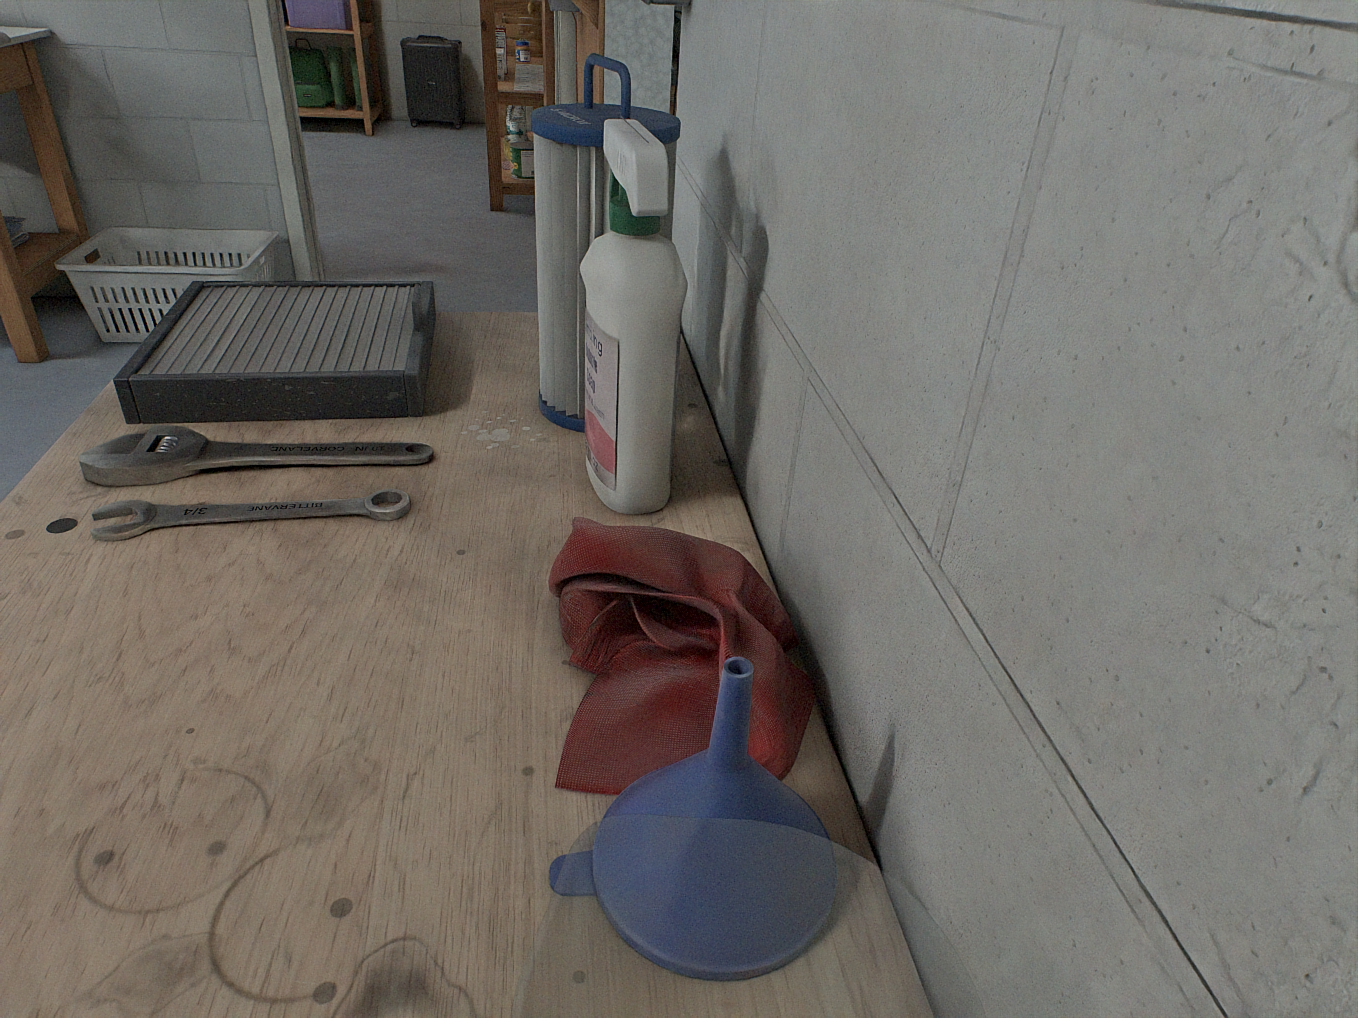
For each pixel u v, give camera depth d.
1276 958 0.201
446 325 0.972
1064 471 0.278
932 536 0.374
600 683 0.512
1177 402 0.228
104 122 2.956
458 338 0.944
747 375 0.701
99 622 0.545
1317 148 0.185
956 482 0.351
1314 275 0.187
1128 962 0.253
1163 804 0.237
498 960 0.384
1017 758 0.311
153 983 0.367
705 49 0.836
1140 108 0.239
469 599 0.585
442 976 0.376
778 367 0.609
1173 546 0.231
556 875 0.417
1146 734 0.243
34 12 2.772
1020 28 0.296
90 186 3.052
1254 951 0.208
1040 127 0.286
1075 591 0.274
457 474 0.715
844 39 0.464
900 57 0.394
